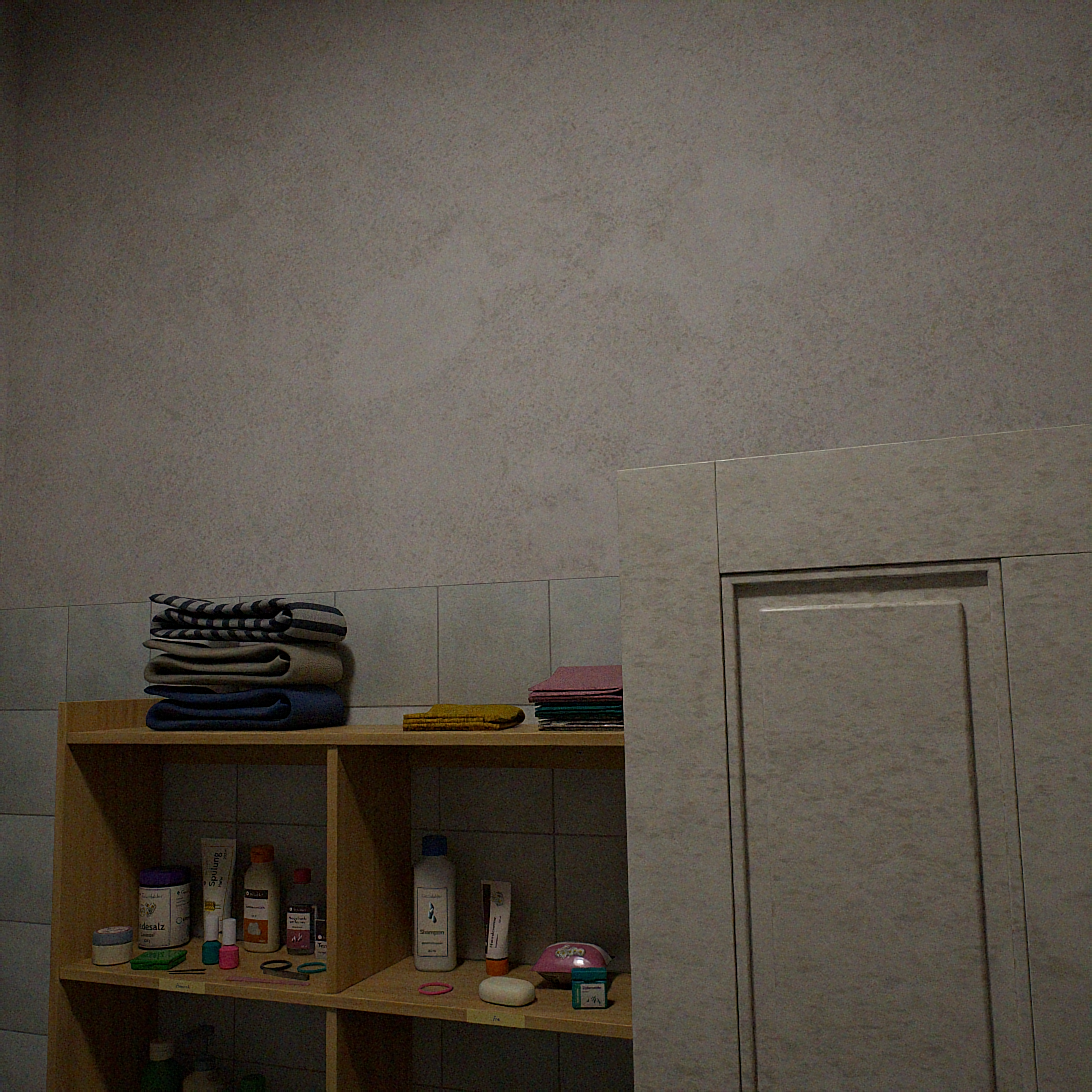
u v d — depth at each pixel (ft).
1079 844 3.451
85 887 5.855
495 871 5.638
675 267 5.635
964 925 3.578
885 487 3.798
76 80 7.342
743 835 3.896
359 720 6.022
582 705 4.947
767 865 3.876
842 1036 3.694
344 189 6.447
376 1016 5.386
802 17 5.522
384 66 6.432
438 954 5.407
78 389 7.053
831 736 3.807
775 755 3.877
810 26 5.502
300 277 6.499
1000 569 3.638
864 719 3.768
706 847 3.921
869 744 3.753
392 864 5.623
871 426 5.190
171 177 6.948
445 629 5.886
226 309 6.678
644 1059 3.934
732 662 3.964
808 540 3.886
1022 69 5.103
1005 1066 3.513
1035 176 5.034
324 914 5.978
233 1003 6.135
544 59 6.043
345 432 6.271
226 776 6.306
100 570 6.832
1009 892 3.533
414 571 6.014
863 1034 3.668
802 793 3.827
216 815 6.304
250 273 6.639
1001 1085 3.512
